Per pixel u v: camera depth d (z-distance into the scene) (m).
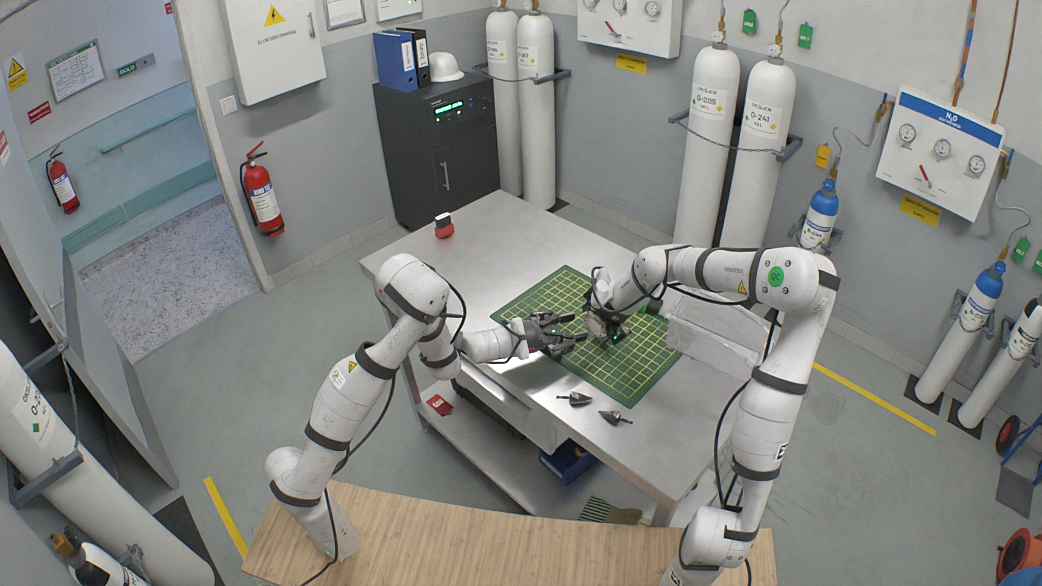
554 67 3.012
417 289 0.758
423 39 2.481
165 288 2.945
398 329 0.761
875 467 1.809
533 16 2.715
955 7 1.319
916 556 1.448
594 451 1.035
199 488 1.815
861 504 1.685
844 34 1.751
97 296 2.897
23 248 1.109
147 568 1.164
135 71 2.767
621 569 0.952
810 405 2.114
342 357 2.455
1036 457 1.625
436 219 1.590
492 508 1.822
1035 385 1.615
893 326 2.184
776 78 1.888
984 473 1.654
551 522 1.048
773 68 1.891
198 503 1.756
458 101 2.615
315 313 2.720
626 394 1.115
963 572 1.324
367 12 2.554
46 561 0.730
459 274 1.477
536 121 3.072
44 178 2.507
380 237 3.300
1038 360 1.440
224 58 2.096
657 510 1.032
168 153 3.265
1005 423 1.739
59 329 1.219
